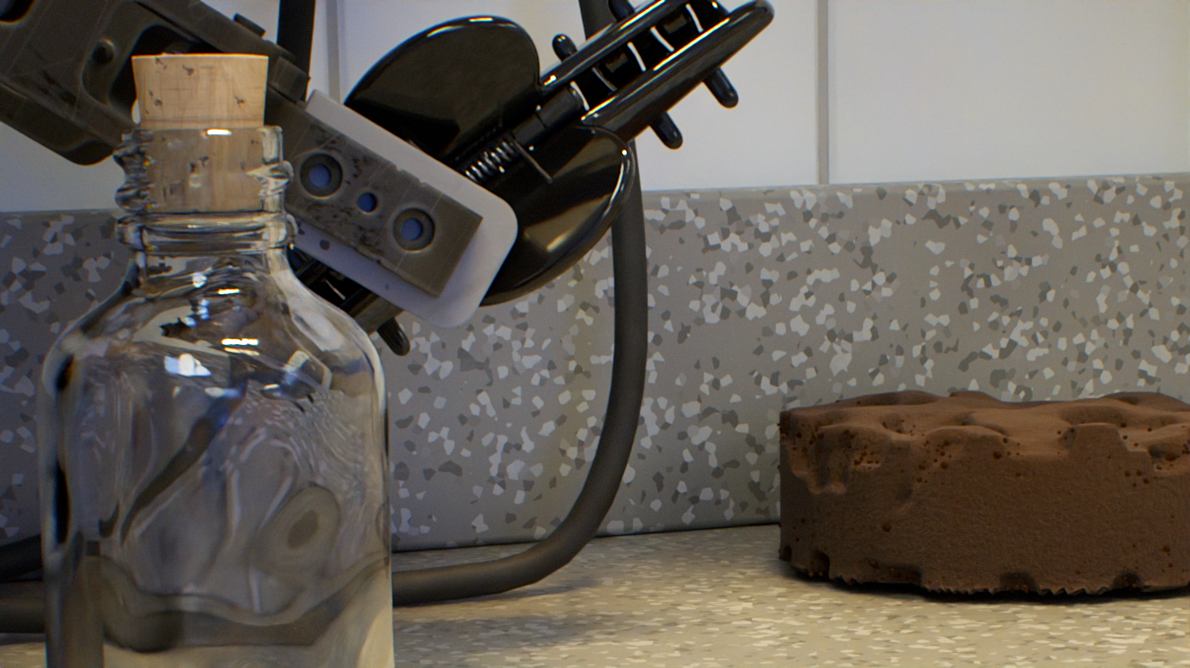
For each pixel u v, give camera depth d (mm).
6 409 633
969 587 600
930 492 600
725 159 713
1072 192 714
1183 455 603
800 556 628
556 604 608
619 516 686
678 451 689
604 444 618
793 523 630
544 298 672
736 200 684
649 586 626
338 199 496
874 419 618
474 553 668
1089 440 594
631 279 614
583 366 677
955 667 544
